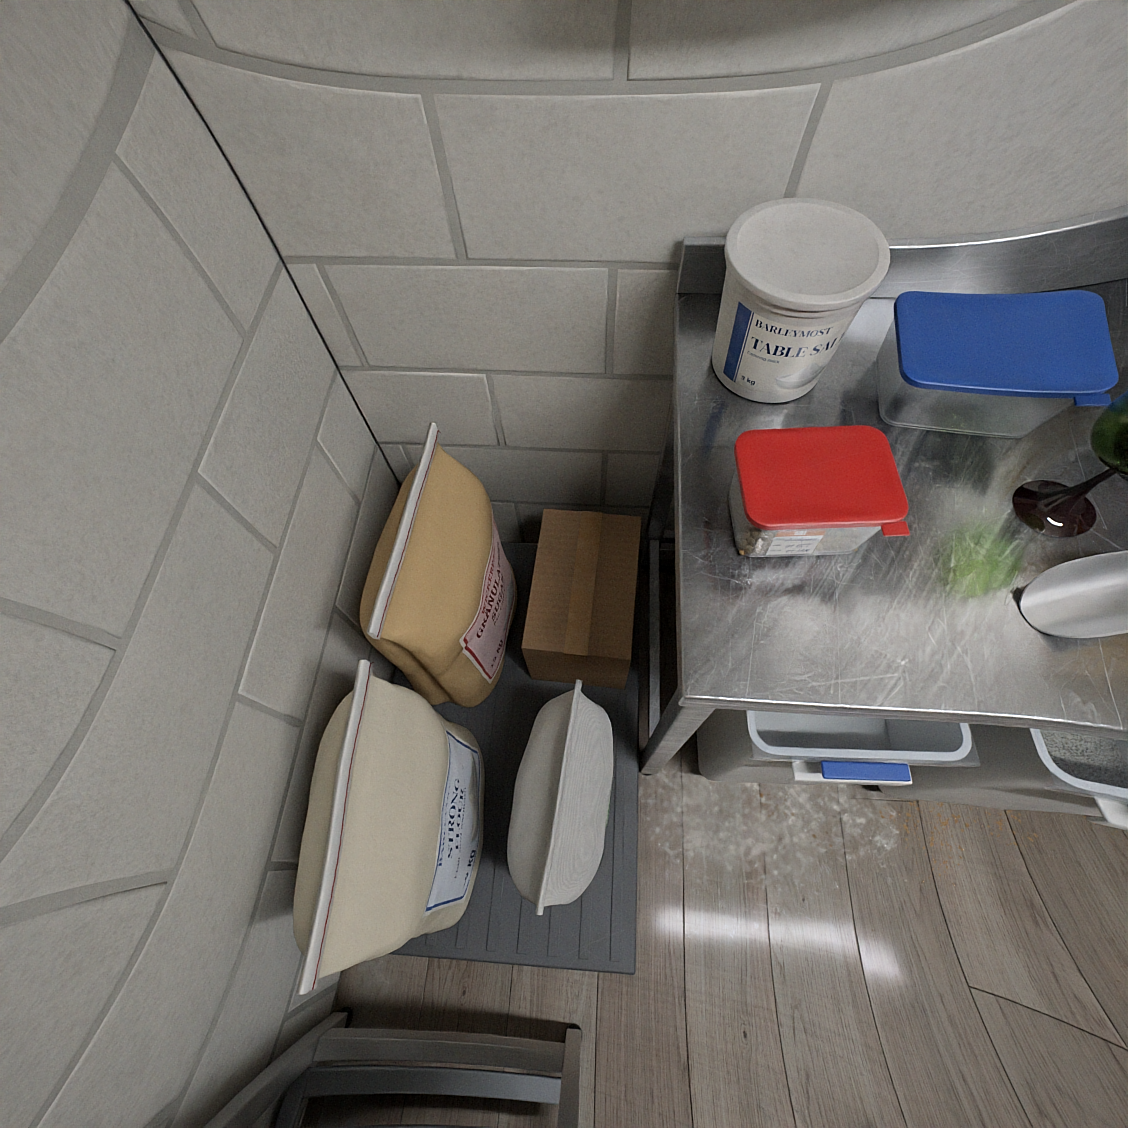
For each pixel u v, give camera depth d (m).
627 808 1.251
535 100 0.691
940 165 0.735
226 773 0.828
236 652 0.840
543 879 0.826
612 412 1.166
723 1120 1.150
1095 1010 1.231
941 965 1.238
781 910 1.279
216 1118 0.888
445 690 1.205
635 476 1.358
